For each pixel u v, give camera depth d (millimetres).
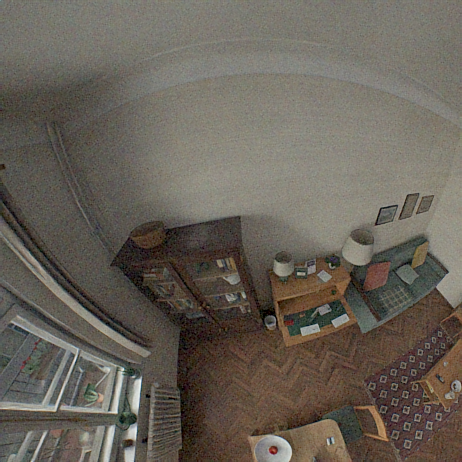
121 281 1196
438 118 1216
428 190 1873
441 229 2162
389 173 1518
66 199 631
